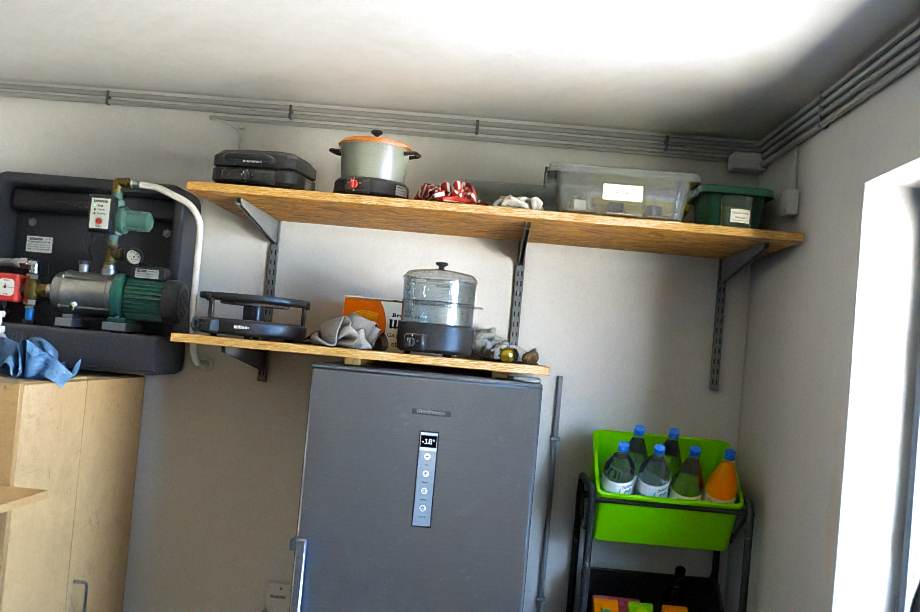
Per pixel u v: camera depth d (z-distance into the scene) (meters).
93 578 2.954
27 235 3.260
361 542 2.617
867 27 2.117
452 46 2.528
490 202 3.262
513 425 2.617
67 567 2.755
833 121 2.524
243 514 3.244
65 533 2.723
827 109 2.510
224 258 3.282
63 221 3.258
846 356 2.286
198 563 3.242
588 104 2.981
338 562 2.617
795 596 2.489
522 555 2.602
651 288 3.234
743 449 3.122
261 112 3.277
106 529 3.027
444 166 3.272
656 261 3.237
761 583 2.793
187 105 3.287
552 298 3.243
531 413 2.617
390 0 2.228
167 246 3.244
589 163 3.257
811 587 2.378
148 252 3.245
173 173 3.299
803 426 2.552
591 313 3.237
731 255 3.091
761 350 3.017
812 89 2.610
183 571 3.242
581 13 2.200
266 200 2.785
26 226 3.262
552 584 3.204
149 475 3.259
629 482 2.844
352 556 2.616
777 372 2.828
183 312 3.023
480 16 2.281
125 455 3.138
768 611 2.702
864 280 2.253
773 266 2.966
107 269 3.011
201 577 3.240
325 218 3.085
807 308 2.606
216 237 3.286
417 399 2.628
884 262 2.254
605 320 3.234
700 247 2.962
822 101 2.562
